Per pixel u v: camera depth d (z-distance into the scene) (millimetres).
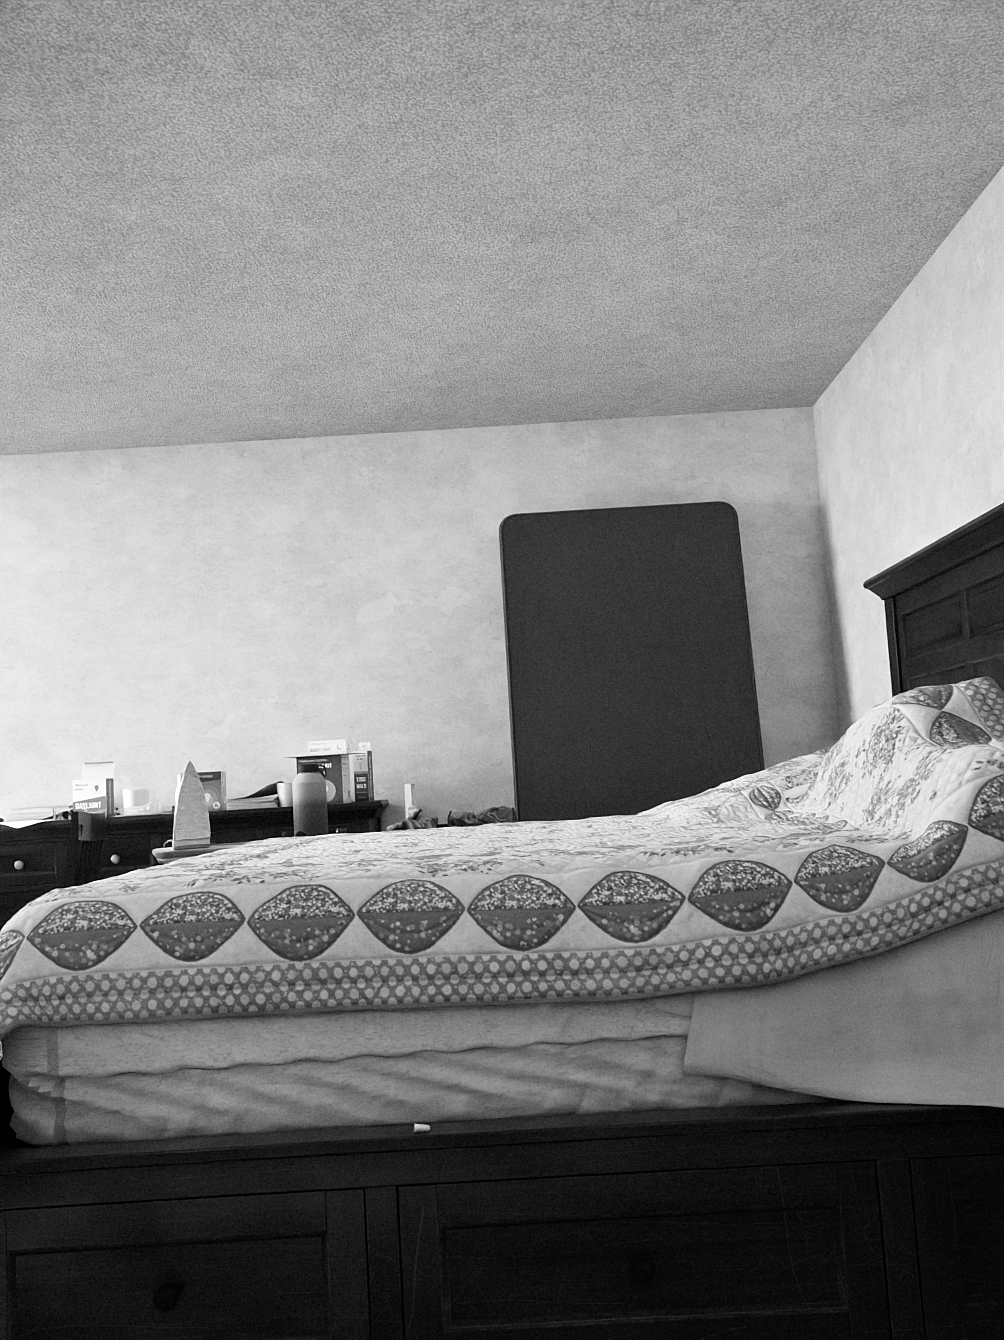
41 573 5463
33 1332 1841
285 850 2898
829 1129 1839
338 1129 1903
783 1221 1839
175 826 4196
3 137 2908
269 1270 1844
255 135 2957
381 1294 1829
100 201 3239
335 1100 1951
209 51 2618
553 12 2552
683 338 4514
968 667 3340
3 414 4938
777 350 4708
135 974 1932
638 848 2243
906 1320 1816
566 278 3907
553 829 3129
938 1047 1907
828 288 4122
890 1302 1818
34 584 5459
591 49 2689
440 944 1929
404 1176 1842
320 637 5422
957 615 3407
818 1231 1837
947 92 2954
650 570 5185
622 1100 1950
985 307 3509
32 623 5445
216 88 2754
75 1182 1848
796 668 5381
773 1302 1830
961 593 3359
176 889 2030
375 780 5366
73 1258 1849
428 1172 1842
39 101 2769
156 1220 1844
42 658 5431
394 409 5159
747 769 4980
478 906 1950
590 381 4943
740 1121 1837
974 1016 1906
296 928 1944
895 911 1923
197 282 3777
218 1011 1922
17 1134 1995
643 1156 1840
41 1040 1951
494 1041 1941
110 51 2600
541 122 2973
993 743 2115
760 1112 1862
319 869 2127
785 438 5467
